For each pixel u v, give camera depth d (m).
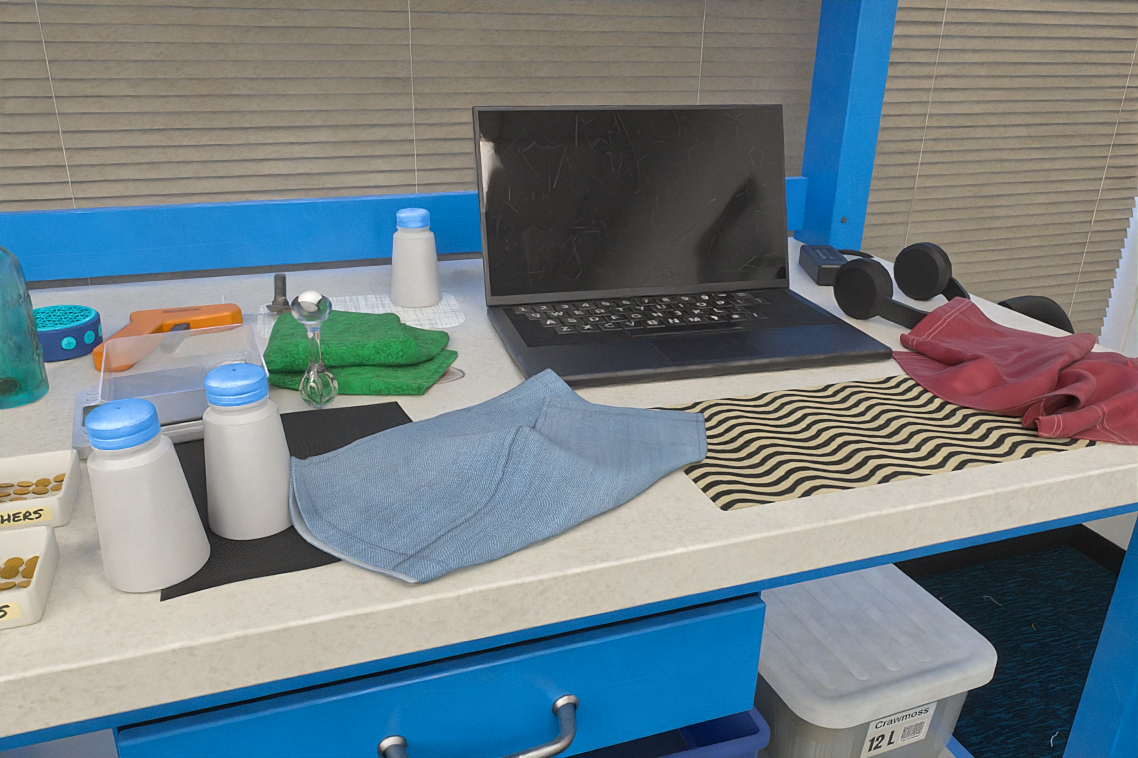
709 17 1.364
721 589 0.687
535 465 0.642
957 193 1.635
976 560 1.968
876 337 1.003
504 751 0.662
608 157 1.046
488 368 0.892
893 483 0.692
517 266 1.027
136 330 0.907
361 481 0.667
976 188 1.649
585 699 0.670
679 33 1.355
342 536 0.596
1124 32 1.629
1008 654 1.699
